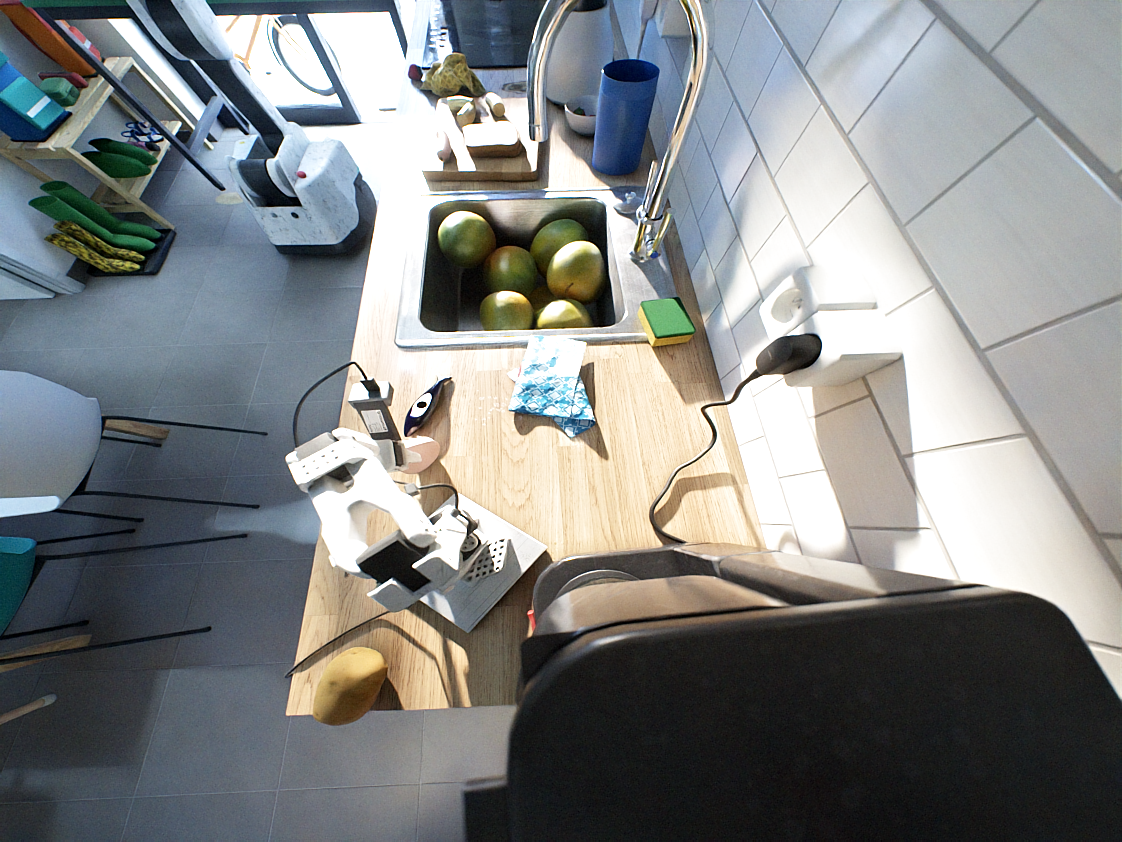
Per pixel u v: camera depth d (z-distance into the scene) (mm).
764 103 389
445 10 975
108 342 1645
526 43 905
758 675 126
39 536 1311
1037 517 191
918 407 248
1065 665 127
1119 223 158
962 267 217
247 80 1340
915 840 110
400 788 1035
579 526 450
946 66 219
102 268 1752
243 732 1087
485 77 855
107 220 1760
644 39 763
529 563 424
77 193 1635
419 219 663
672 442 494
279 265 1825
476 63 868
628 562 396
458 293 810
